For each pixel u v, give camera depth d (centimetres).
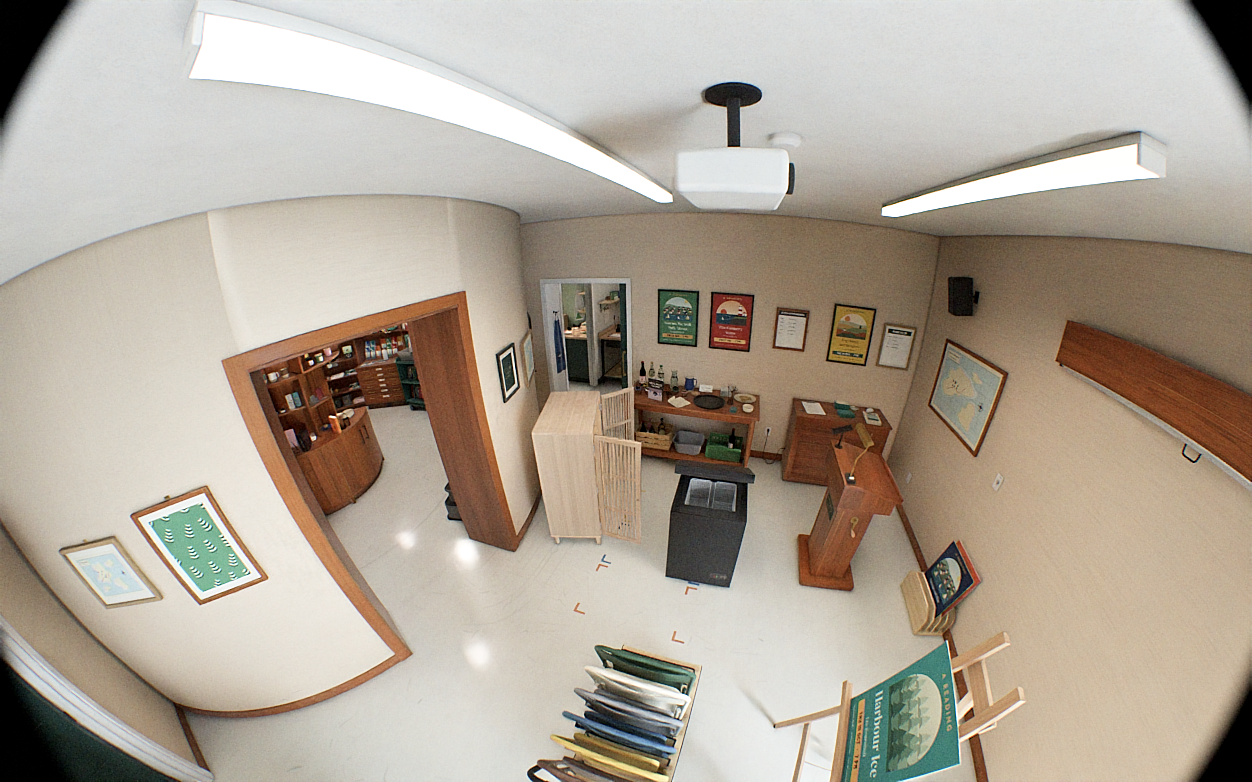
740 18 35.5
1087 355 89.3
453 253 188.0
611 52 47.9
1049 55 17.3
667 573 259.4
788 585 244.8
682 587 253.0
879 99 52.1
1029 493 129.7
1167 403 45.0
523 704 165.0
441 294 184.4
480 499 266.4
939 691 63.9
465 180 140.6
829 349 337.0
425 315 174.0
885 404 336.7
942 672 67.7
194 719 80.3
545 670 188.3
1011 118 37.8
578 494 271.3
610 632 217.4
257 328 97.5
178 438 75.9
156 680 67.0
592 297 575.8
